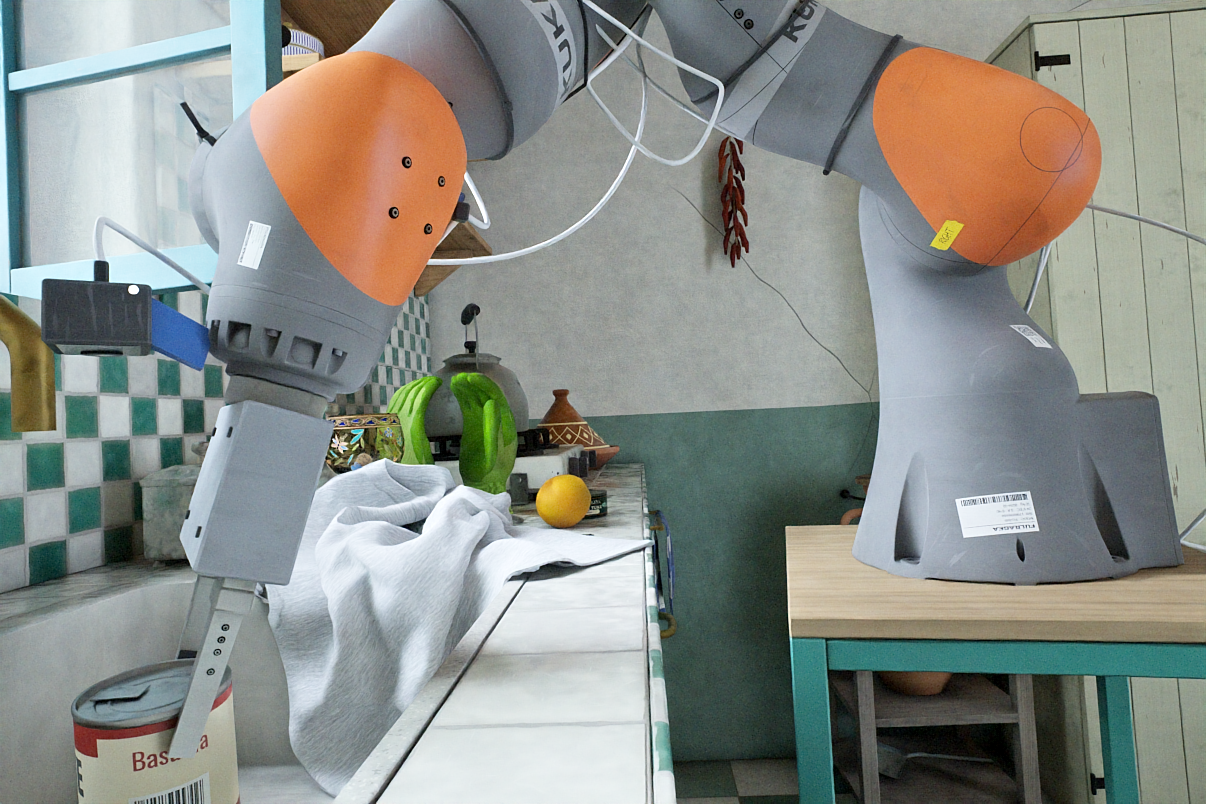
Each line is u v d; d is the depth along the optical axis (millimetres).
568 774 279
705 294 2130
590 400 2136
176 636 673
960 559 611
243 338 401
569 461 1351
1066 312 1668
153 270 814
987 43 2119
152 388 900
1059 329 1668
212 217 447
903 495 667
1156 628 485
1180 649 483
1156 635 485
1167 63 1678
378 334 439
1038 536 597
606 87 2169
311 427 386
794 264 2122
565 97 597
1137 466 634
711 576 2100
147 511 773
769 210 2131
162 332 397
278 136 404
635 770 279
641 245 2146
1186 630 481
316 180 400
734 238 2132
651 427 2125
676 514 2112
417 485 814
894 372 699
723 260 2131
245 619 672
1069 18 1693
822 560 730
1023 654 504
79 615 590
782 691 2079
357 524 700
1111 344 1661
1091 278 1668
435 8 501
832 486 2093
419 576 629
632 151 684
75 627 584
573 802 258
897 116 619
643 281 2141
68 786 560
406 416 1013
